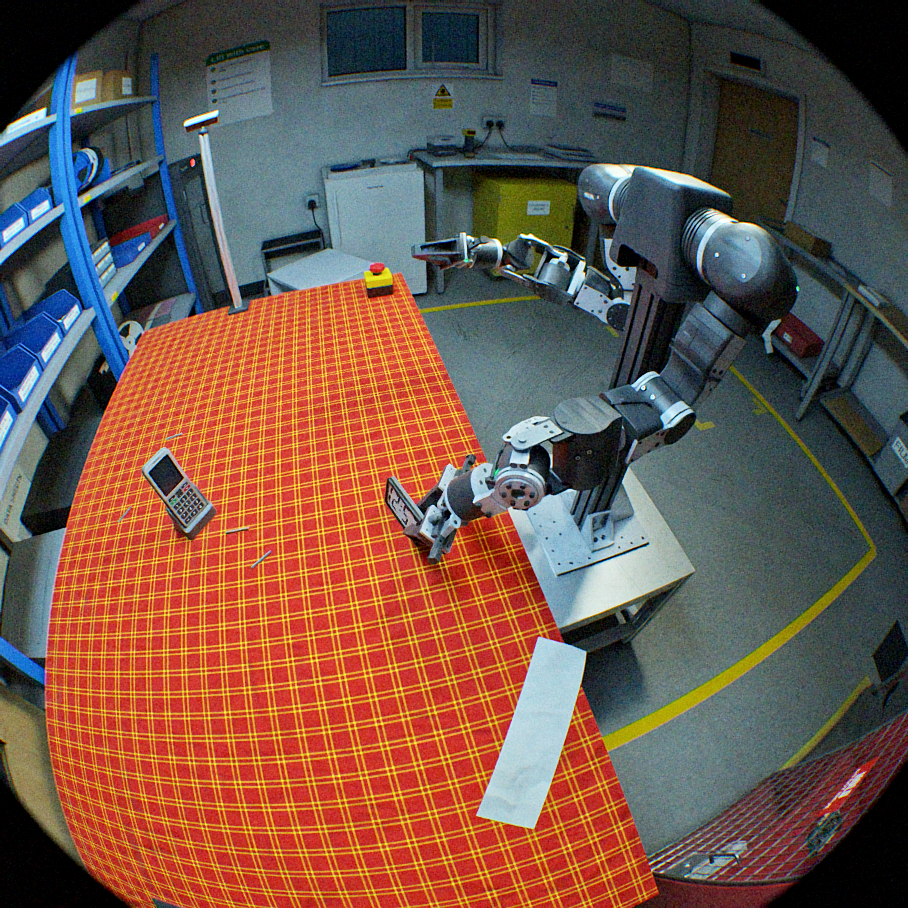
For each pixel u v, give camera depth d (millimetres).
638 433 474
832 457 1782
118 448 754
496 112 2377
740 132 2226
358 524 644
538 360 2257
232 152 2099
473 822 364
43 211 583
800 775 583
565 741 428
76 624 486
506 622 539
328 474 709
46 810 248
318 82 1931
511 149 2507
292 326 1036
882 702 824
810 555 1398
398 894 293
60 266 1152
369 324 1027
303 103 2014
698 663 1171
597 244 2950
